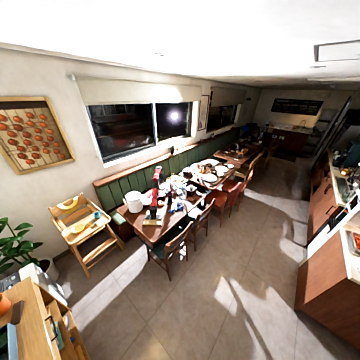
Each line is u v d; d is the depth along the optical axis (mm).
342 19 457
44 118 1288
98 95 1494
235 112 4893
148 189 2561
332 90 4540
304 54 857
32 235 1562
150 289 1644
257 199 3120
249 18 474
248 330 1388
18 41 834
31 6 456
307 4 389
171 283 1703
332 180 2203
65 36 718
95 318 1421
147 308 1500
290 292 1668
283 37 618
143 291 1625
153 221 1553
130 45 822
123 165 2117
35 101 1208
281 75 1809
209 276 1782
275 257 2020
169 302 1549
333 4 385
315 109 4943
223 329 1387
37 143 1314
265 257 2015
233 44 733
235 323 1426
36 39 784
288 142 5345
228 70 1584
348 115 3199
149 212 1542
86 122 1554
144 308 1500
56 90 1285
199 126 3273
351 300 1103
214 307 1527
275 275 1819
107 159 2074
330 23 484
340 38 604
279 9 417
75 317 1422
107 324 1388
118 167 2065
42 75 1189
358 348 1232
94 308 1485
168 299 1571
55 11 481
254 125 5296
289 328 1410
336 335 1380
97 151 1757
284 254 2063
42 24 588
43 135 1325
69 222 1691
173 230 1807
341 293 1130
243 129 5253
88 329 1355
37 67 1153
